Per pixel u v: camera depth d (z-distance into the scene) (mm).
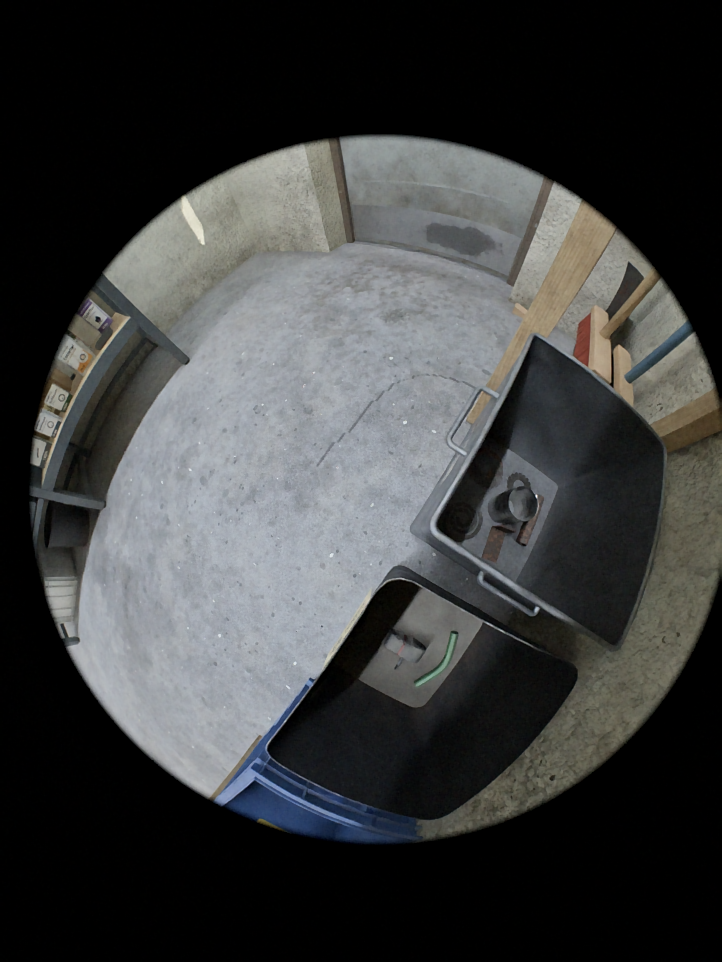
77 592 479
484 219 466
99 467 614
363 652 422
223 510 516
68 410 300
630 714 80
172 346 565
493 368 561
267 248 862
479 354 575
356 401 558
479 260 652
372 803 136
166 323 755
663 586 136
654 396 242
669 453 189
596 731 101
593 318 367
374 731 281
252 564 481
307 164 323
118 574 491
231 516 511
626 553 199
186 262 607
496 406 204
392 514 488
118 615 455
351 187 501
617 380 300
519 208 352
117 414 674
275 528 497
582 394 250
